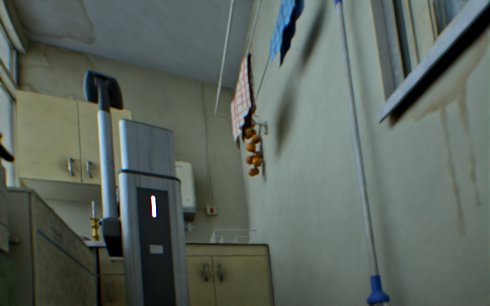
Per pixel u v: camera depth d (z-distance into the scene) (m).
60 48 2.077
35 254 0.885
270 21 1.680
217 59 2.310
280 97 1.621
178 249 1.165
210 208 2.346
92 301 1.440
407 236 0.828
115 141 1.898
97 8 1.875
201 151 2.405
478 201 0.631
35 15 1.860
